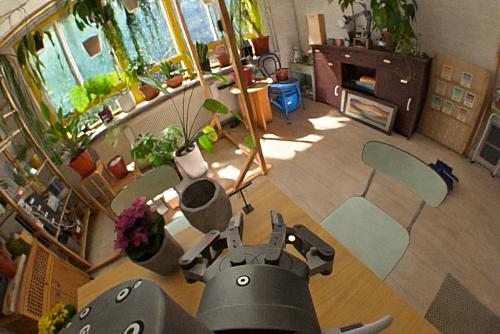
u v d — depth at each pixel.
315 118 2.348
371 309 0.290
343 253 0.414
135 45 1.178
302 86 2.889
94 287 0.432
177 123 2.242
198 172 1.675
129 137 1.936
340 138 1.934
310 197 1.463
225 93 2.391
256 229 0.531
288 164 1.809
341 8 1.585
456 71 0.974
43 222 0.904
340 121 2.182
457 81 1.012
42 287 0.581
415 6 0.899
